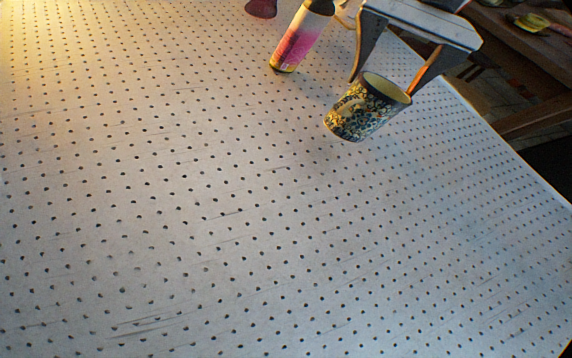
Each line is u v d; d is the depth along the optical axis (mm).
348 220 414
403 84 603
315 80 555
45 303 317
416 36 2249
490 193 482
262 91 516
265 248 381
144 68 509
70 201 381
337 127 386
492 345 341
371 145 491
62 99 458
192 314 331
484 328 352
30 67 485
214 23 607
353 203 429
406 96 341
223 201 406
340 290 362
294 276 367
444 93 620
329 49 620
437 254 403
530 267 414
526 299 382
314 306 349
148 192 400
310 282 364
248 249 378
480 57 1357
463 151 527
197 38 570
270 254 378
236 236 385
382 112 332
